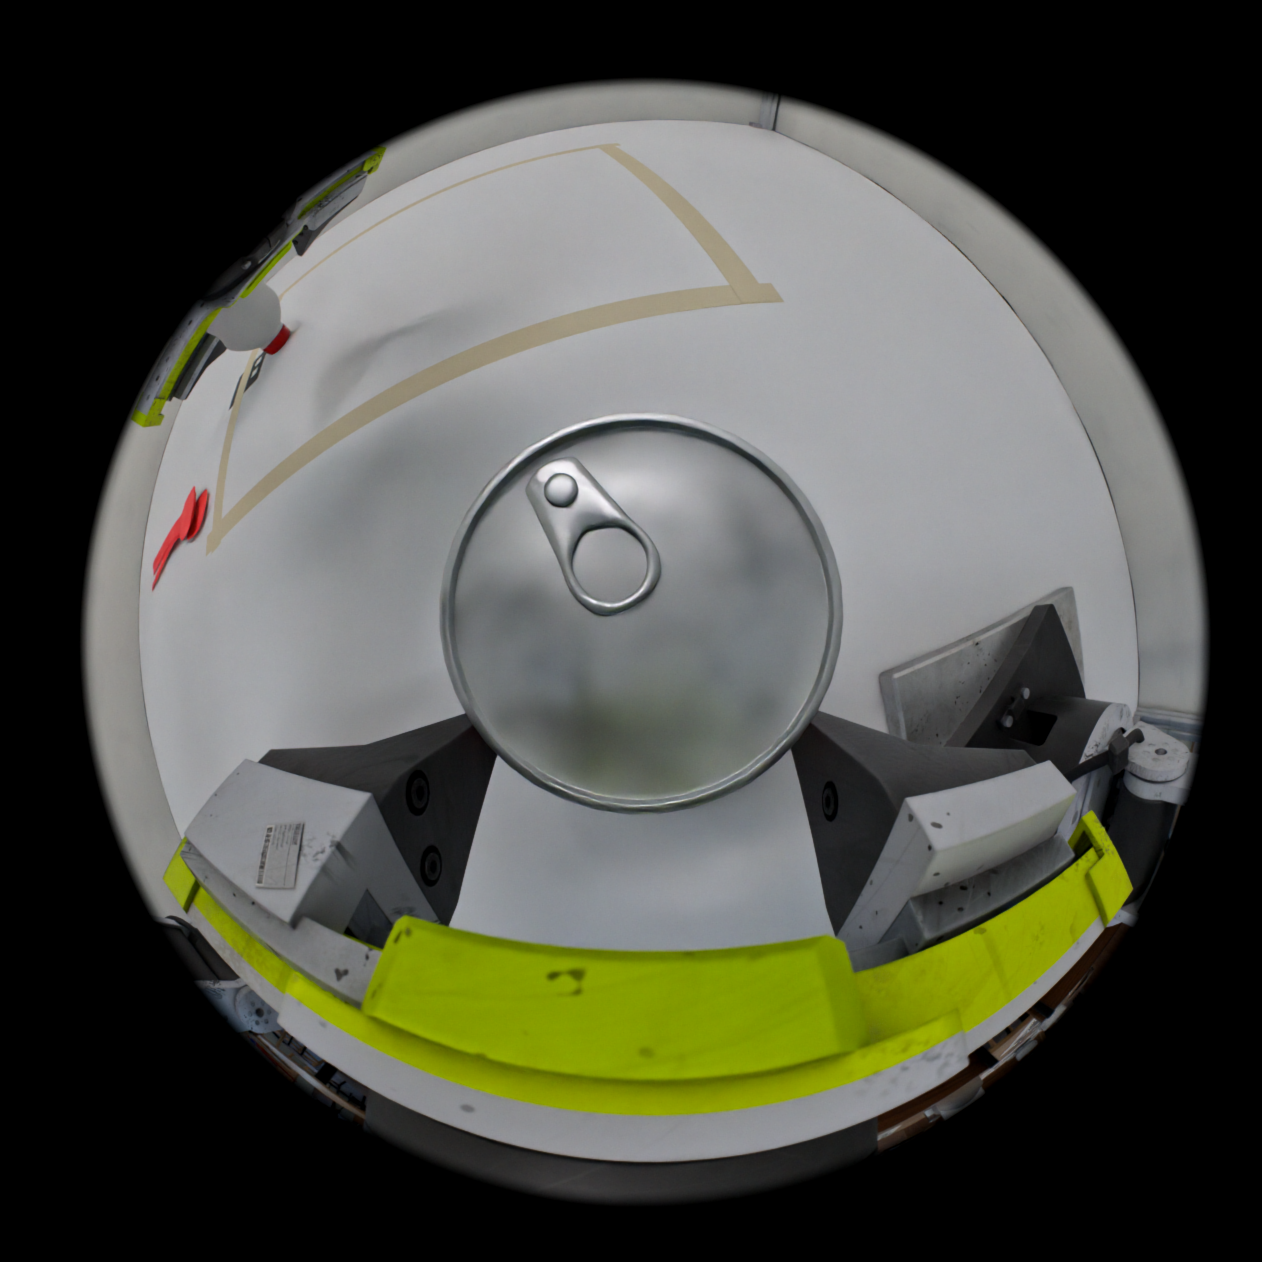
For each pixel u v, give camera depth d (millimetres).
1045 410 189
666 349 197
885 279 193
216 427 209
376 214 206
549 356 199
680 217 196
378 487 201
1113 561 187
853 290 194
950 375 193
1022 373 190
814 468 196
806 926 196
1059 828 101
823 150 180
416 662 201
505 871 200
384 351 202
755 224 195
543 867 199
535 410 199
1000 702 162
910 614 195
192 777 209
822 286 195
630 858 198
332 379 203
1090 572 189
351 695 202
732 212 196
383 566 201
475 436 200
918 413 194
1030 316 164
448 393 200
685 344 197
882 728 195
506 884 200
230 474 206
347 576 202
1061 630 160
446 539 200
